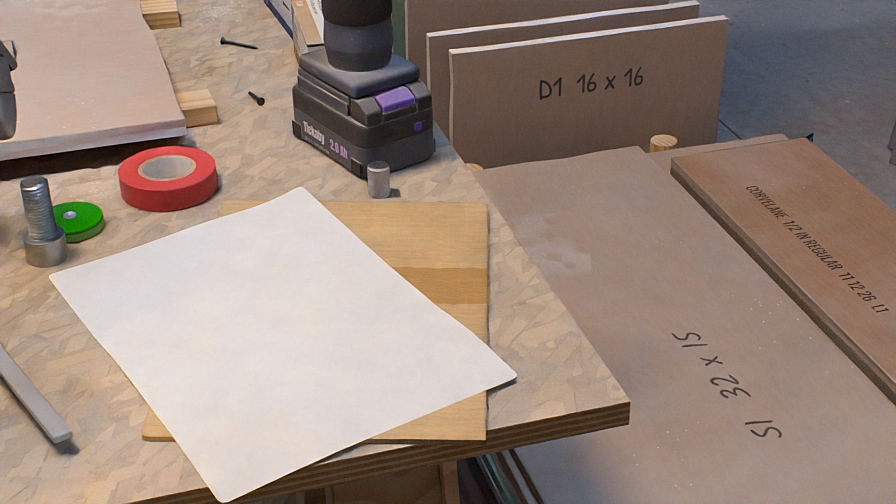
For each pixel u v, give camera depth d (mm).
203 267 983
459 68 1782
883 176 2857
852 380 1382
